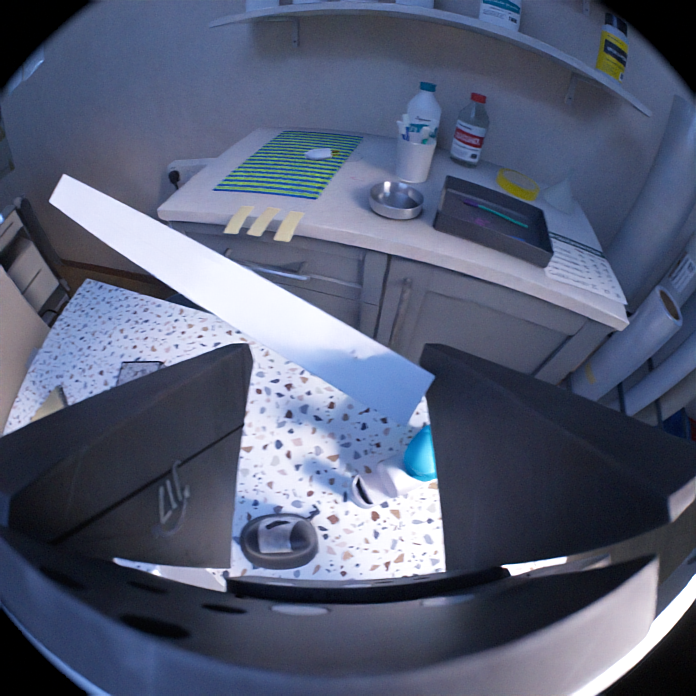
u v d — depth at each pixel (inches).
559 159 21.87
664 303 16.52
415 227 18.10
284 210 18.66
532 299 18.20
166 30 15.93
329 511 14.94
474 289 19.32
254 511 14.69
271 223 18.53
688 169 8.81
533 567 12.67
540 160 23.01
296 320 3.52
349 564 13.42
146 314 21.19
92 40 12.69
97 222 3.66
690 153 7.54
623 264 20.71
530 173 24.72
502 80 17.67
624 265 20.64
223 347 3.74
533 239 18.38
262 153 23.51
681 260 17.06
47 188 40.49
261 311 3.54
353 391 3.51
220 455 2.91
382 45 18.19
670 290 19.61
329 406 18.08
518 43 11.39
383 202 19.25
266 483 15.56
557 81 15.01
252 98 25.38
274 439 16.90
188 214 19.28
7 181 37.28
